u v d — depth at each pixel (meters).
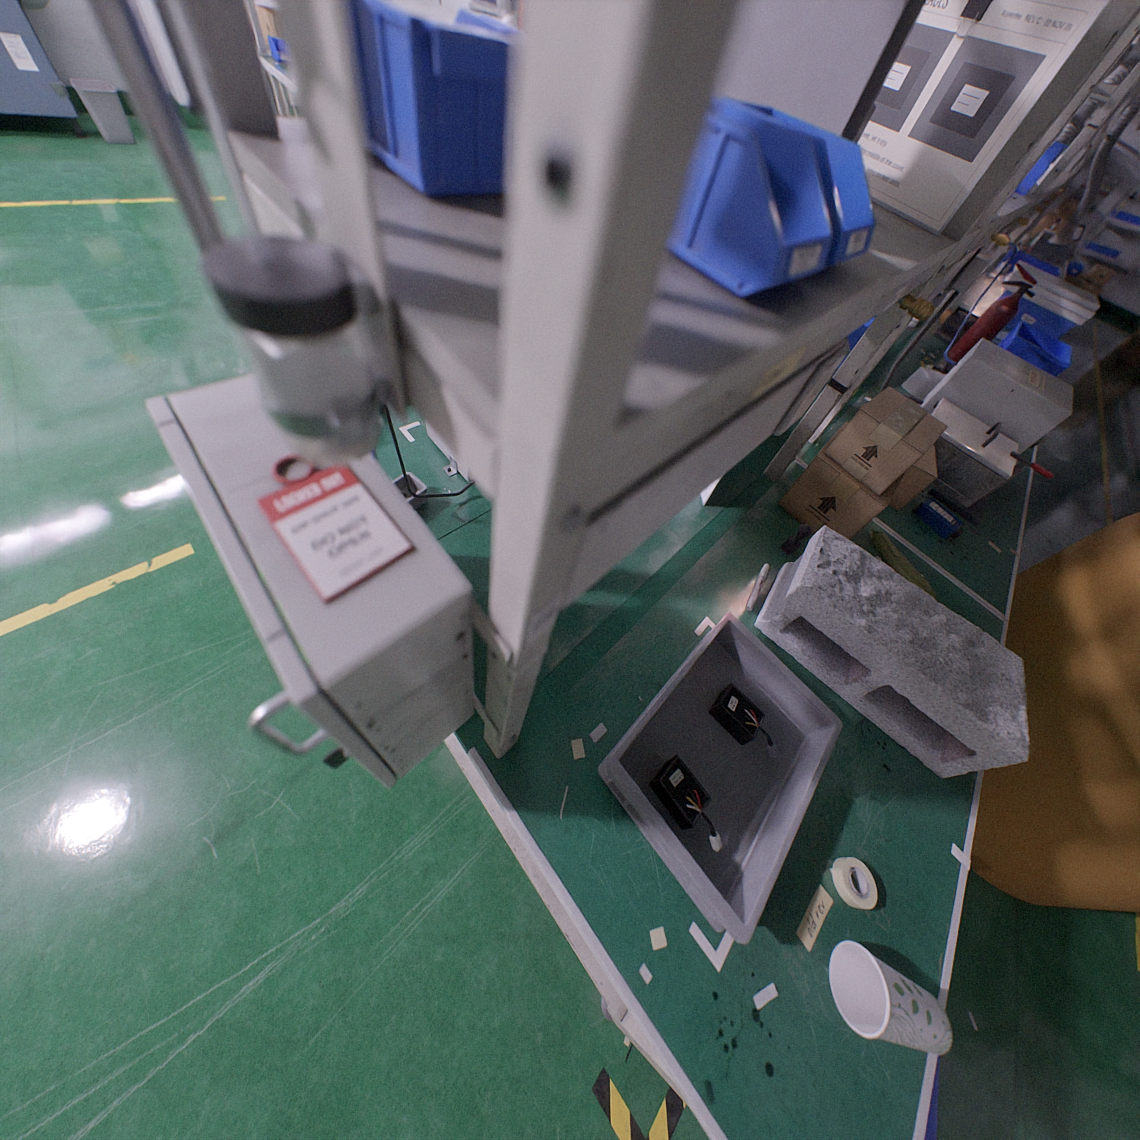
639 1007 0.452
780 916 0.529
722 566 0.857
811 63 0.396
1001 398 1.188
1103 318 7.629
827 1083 0.450
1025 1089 1.114
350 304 0.187
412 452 0.854
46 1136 0.773
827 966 0.509
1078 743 1.075
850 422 0.843
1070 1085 1.140
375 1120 0.862
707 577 0.831
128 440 1.672
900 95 0.636
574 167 0.092
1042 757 1.144
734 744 0.637
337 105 0.148
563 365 0.124
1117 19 0.490
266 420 0.330
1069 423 4.101
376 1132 0.854
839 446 0.876
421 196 0.278
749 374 0.267
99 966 0.899
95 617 1.283
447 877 1.109
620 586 0.773
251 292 0.161
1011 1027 1.186
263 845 1.067
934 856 0.613
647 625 0.736
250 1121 0.829
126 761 1.104
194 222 0.231
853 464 0.867
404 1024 0.945
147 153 3.161
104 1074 0.824
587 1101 0.938
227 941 0.960
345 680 0.240
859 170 0.367
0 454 1.521
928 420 0.856
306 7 0.137
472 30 0.233
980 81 0.562
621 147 0.086
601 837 0.536
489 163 0.293
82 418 1.685
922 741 0.686
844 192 0.381
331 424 0.207
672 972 0.475
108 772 1.083
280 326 0.170
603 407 0.149
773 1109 0.430
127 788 1.073
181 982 0.911
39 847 0.981
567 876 0.505
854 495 0.876
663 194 0.103
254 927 0.981
